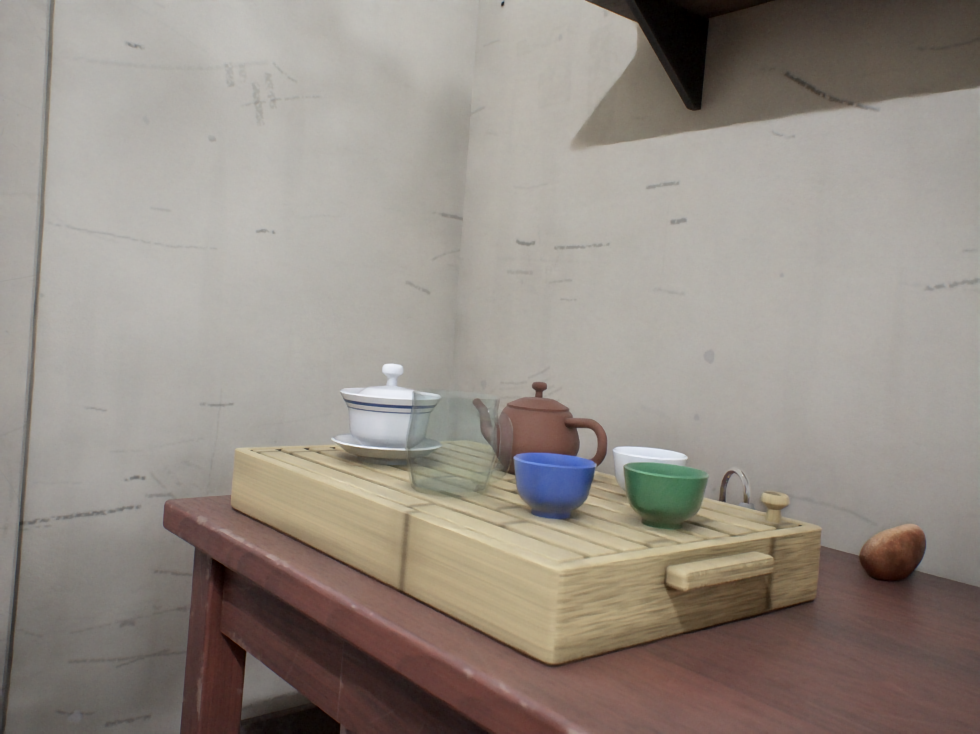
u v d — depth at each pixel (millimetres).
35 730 1068
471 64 1411
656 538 601
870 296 897
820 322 937
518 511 652
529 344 1284
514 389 1306
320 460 812
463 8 1393
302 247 1243
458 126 1402
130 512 1118
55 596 1070
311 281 1255
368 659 631
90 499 1087
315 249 1256
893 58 892
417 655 535
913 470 857
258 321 1208
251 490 812
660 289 1102
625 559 540
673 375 1081
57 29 1030
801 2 973
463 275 1413
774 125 990
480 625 553
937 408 843
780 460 965
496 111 1367
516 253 1316
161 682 1159
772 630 609
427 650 529
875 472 885
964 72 840
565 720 444
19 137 1002
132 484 1117
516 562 530
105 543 1102
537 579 515
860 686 521
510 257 1326
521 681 486
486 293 1366
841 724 466
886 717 480
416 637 542
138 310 1107
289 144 1220
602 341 1174
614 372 1155
